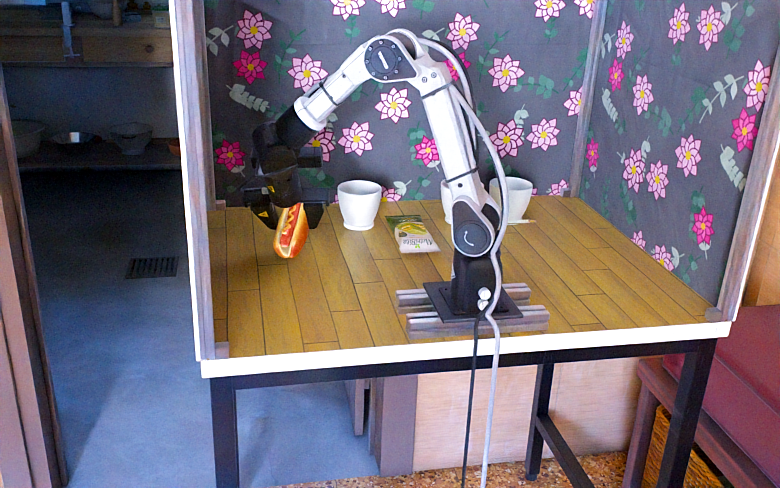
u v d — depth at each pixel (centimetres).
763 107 115.7
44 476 187.6
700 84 130.6
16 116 409.1
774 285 195.1
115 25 352.7
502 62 163.3
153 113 421.9
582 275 139.1
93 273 312.5
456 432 206.9
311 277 134.2
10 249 163.7
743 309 167.5
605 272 140.7
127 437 218.4
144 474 204.7
